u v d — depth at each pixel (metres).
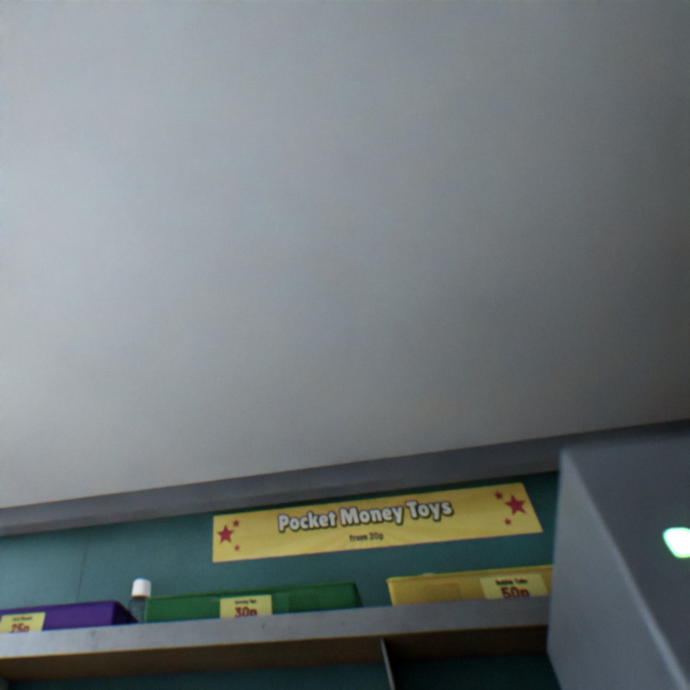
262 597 0.906
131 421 0.860
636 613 0.259
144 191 0.607
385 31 0.497
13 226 0.642
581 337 0.716
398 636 0.829
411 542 1.019
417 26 0.493
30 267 0.679
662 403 0.788
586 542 0.307
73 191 0.611
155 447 0.900
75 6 0.494
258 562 1.067
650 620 0.246
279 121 0.552
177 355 0.765
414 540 1.020
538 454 0.828
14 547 1.234
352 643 0.852
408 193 0.597
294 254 0.652
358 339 0.733
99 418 0.858
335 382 0.787
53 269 0.680
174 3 0.489
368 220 0.619
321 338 0.735
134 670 0.964
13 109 0.555
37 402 0.840
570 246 0.631
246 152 0.574
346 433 0.858
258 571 1.055
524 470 0.837
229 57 0.516
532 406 0.803
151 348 0.758
